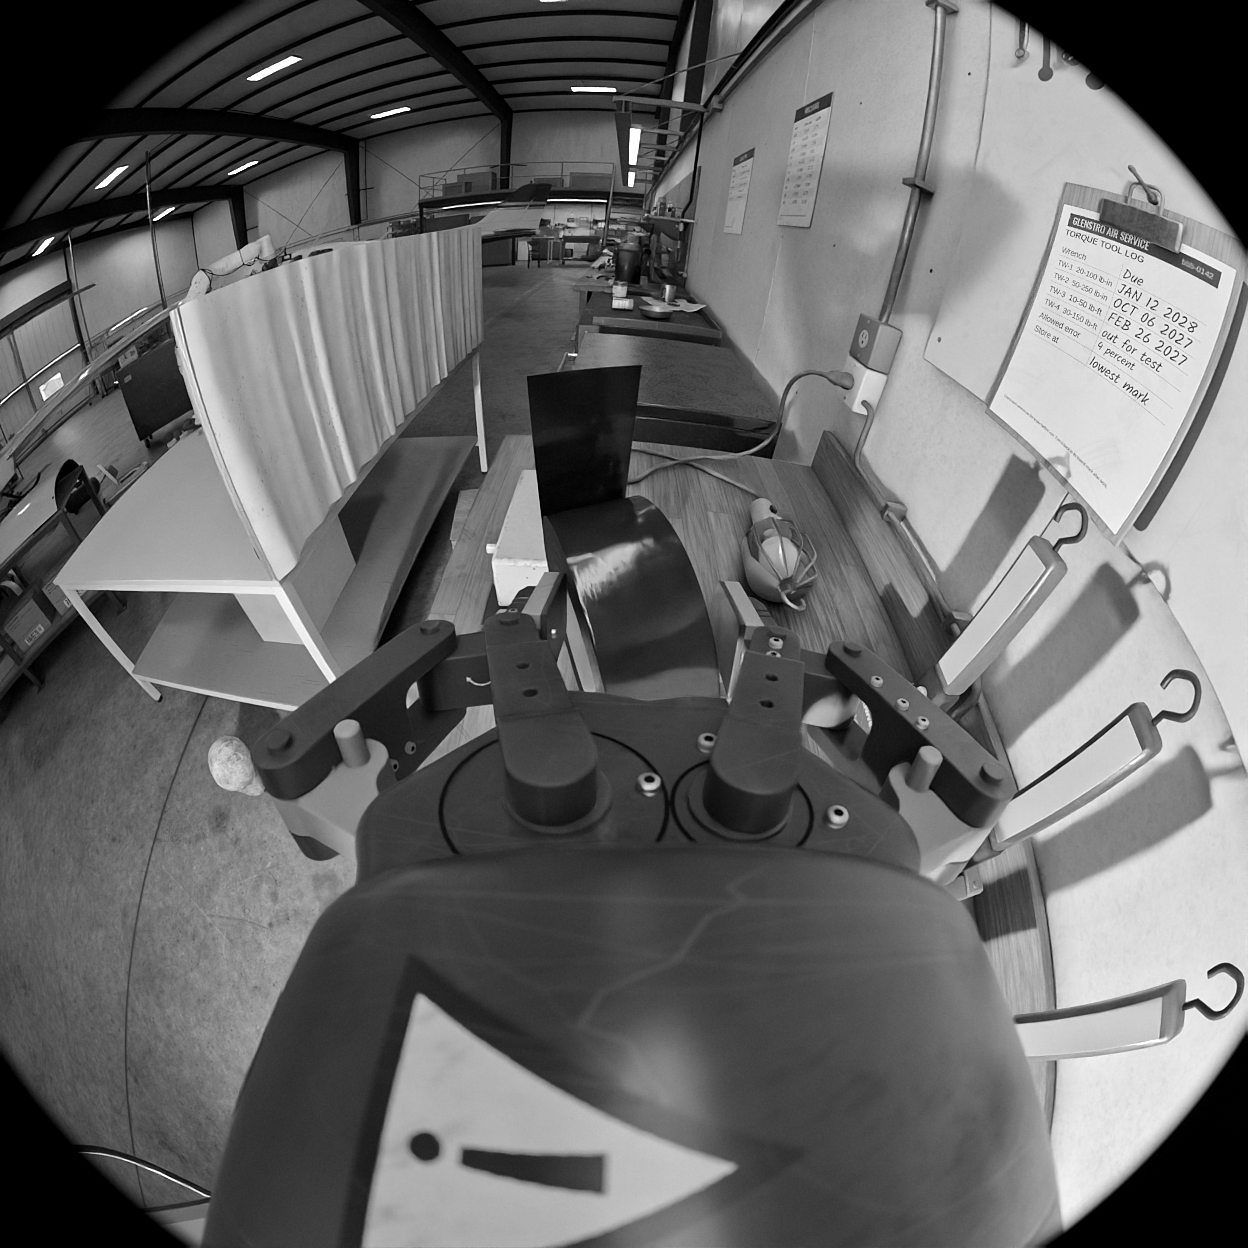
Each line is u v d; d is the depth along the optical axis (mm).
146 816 1008
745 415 937
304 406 727
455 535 1669
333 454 888
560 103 7564
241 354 493
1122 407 171
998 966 272
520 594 139
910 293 479
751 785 53
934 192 328
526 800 54
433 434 2715
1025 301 253
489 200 9801
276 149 5753
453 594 567
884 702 84
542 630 118
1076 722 276
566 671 507
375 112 5541
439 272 1151
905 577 566
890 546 604
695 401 959
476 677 107
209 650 1254
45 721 1052
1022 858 295
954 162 255
